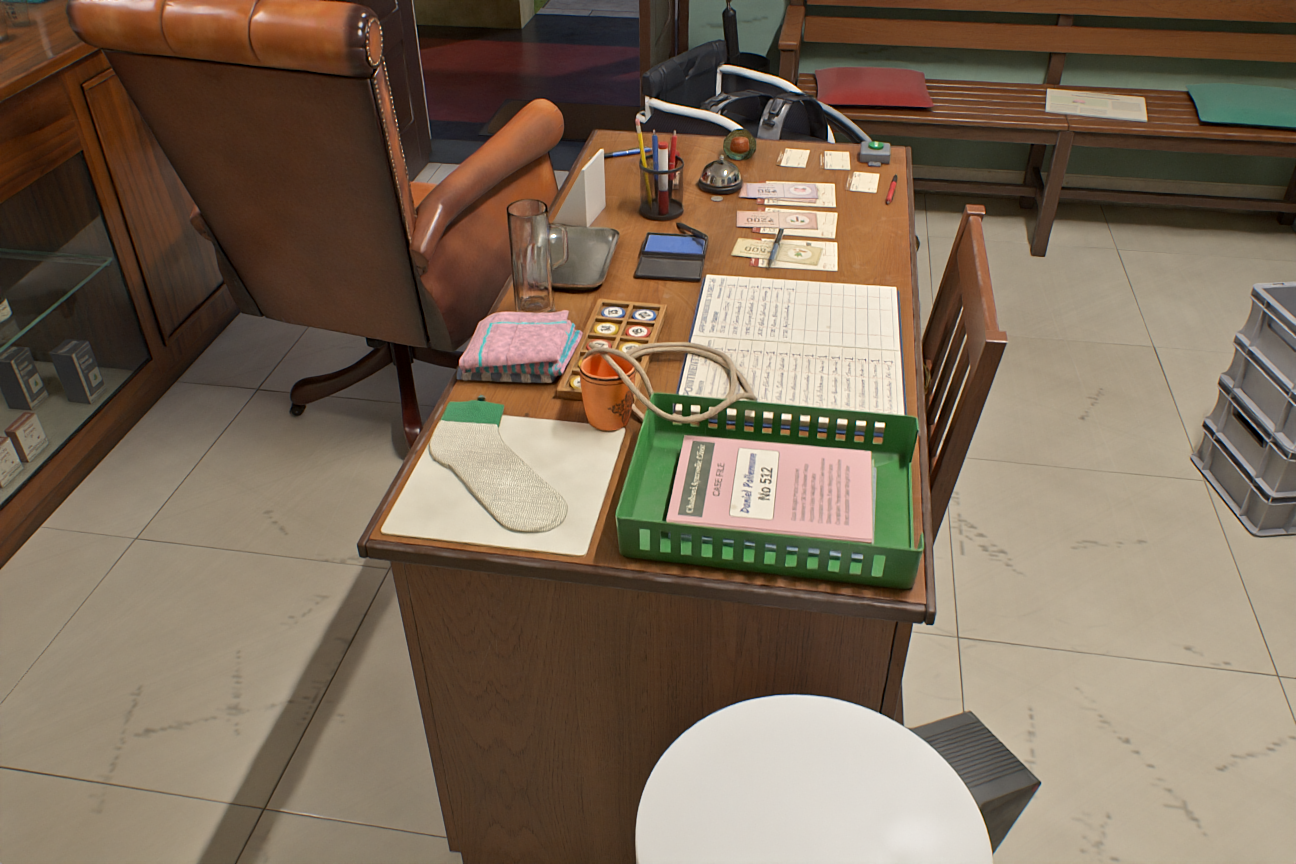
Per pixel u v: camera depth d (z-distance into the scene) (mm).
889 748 1123
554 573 1260
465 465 1393
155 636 2193
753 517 1278
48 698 2068
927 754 1122
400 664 2128
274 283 2449
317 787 1904
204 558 2377
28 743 1984
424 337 2428
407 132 3882
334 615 2235
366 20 1837
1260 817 1836
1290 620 2199
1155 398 2831
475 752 1522
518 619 1340
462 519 1318
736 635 1289
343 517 2483
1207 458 2553
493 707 1454
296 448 2696
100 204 2520
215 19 1888
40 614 2246
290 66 1907
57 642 2183
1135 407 2800
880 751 1120
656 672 1354
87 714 2036
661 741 1434
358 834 1828
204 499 2541
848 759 1110
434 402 2849
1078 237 3578
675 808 1070
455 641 1387
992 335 1427
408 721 2017
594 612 1309
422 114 4006
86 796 1892
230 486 2579
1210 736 1970
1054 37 3411
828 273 1817
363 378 2783
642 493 1353
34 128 2284
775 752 1118
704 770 1103
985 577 2305
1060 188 3325
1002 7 3392
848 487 1321
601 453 1421
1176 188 3695
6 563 2371
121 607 2260
